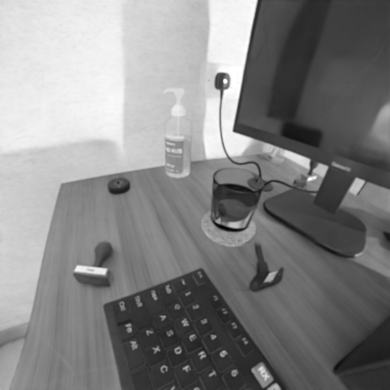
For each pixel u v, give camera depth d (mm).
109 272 231
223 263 275
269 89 338
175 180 478
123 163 514
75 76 354
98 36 330
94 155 469
